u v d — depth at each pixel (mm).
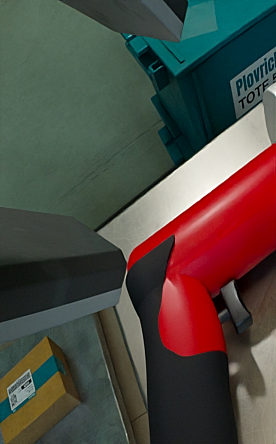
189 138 730
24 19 812
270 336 228
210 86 571
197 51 531
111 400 983
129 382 1075
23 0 784
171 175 329
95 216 1247
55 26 853
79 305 66
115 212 1272
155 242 234
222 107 608
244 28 523
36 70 898
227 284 220
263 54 576
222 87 583
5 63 853
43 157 1047
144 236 311
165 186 326
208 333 200
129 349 269
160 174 1256
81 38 898
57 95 960
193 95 568
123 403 1013
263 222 217
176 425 179
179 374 191
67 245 67
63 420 1010
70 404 992
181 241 225
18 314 52
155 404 190
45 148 1034
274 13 533
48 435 1005
